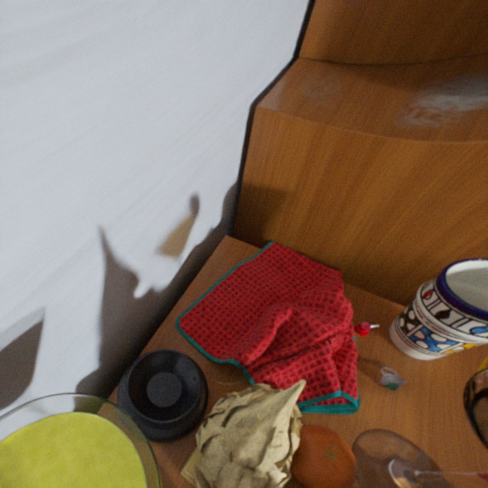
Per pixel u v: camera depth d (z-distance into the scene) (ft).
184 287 1.794
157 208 1.108
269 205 1.813
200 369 1.229
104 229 0.883
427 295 1.158
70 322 0.929
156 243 1.219
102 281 0.989
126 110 0.763
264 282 1.516
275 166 1.622
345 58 1.676
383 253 1.678
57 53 0.576
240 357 1.187
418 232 1.518
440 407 1.233
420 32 1.569
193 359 1.300
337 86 1.568
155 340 1.345
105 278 0.997
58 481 0.544
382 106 1.447
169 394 1.148
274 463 0.743
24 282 0.703
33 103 0.563
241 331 1.373
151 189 1.018
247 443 0.660
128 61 0.715
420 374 1.303
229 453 0.706
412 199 1.429
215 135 1.287
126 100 0.750
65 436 0.584
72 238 0.782
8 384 0.804
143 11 0.717
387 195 1.460
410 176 1.371
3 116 0.531
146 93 0.804
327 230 1.743
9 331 0.727
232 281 1.539
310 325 1.209
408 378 1.291
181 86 0.929
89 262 0.886
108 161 0.780
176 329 1.380
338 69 1.660
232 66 1.172
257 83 1.466
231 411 0.745
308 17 1.756
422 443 1.155
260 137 1.552
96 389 1.304
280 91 1.546
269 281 1.533
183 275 1.685
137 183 0.933
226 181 1.661
